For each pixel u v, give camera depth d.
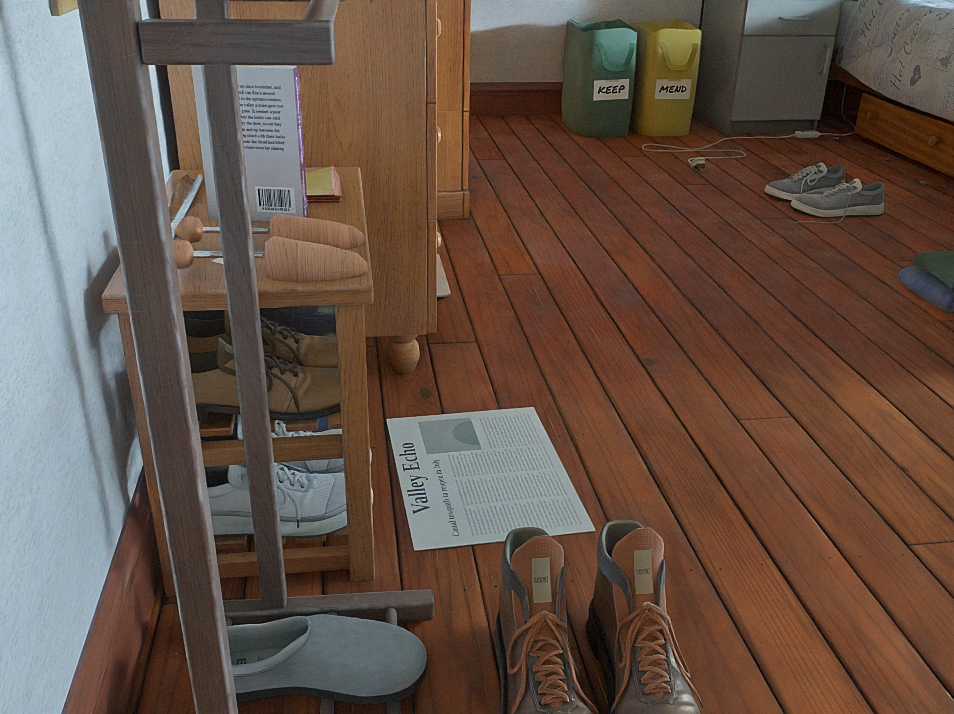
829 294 2.352
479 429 1.716
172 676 1.165
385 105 1.640
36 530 0.881
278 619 1.231
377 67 1.609
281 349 1.339
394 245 1.762
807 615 1.288
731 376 1.934
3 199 0.837
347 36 1.579
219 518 1.312
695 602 1.307
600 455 1.650
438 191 2.810
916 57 3.434
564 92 3.990
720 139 3.877
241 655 1.138
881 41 3.654
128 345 1.116
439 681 1.166
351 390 1.187
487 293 2.316
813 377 1.938
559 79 4.206
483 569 1.363
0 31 0.849
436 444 1.667
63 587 0.953
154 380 0.641
